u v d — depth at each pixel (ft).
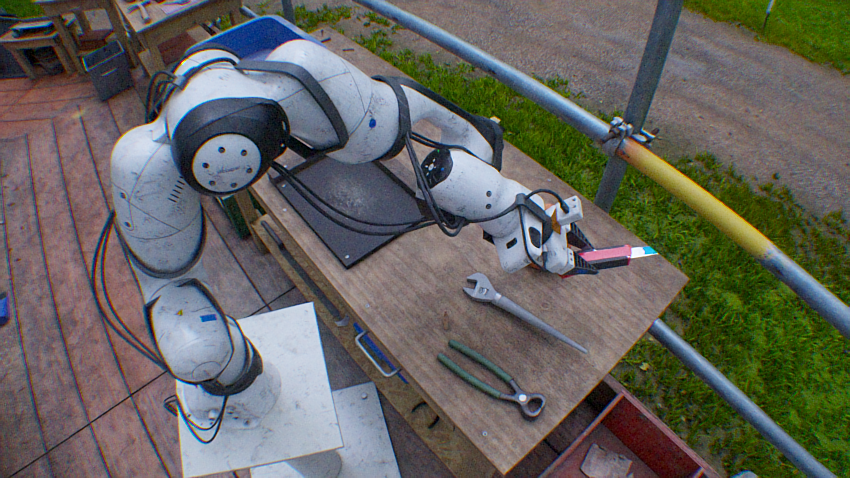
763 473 11.656
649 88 2.930
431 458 5.077
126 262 6.697
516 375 2.800
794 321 14.984
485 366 2.806
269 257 6.782
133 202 1.520
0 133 9.121
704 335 14.756
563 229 2.450
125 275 6.545
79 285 6.403
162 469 4.818
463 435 2.620
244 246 6.901
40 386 5.317
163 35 6.658
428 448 5.149
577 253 2.622
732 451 12.280
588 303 3.105
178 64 1.591
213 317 2.037
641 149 3.106
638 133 3.249
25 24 9.629
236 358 2.481
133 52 11.069
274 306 6.277
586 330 2.981
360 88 1.716
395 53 25.273
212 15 7.054
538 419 2.628
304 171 3.810
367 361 5.046
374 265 3.294
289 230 3.484
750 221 17.560
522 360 2.860
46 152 8.533
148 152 1.476
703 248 17.108
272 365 3.104
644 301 3.109
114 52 9.794
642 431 4.616
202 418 2.858
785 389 13.418
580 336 2.956
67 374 5.470
